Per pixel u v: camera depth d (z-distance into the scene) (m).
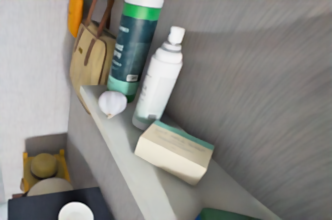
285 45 0.250
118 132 0.359
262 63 0.265
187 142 0.298
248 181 0.285
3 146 1.362
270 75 0.259
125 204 0.636
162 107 0.347
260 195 0.275
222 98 0.313
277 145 0.256
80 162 1.122
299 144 0.242
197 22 0.350
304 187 0.245
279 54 0.253
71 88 1.240
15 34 0.999
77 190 0.777
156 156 0.294
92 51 0.543
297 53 0.243
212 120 0.331
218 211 0.215
